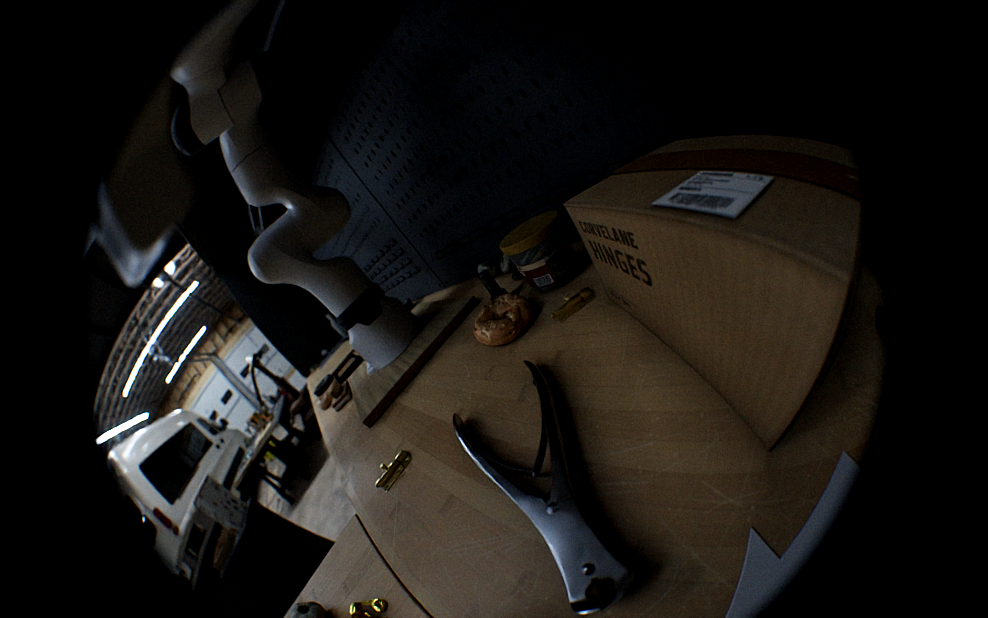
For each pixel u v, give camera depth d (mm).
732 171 69
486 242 525
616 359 186
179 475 1482
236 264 1082
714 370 102
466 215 496
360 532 175
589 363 203
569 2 123
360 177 548
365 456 288
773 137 54
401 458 239
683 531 64
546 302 325
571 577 69
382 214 618
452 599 90
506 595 83
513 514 133
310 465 2424
